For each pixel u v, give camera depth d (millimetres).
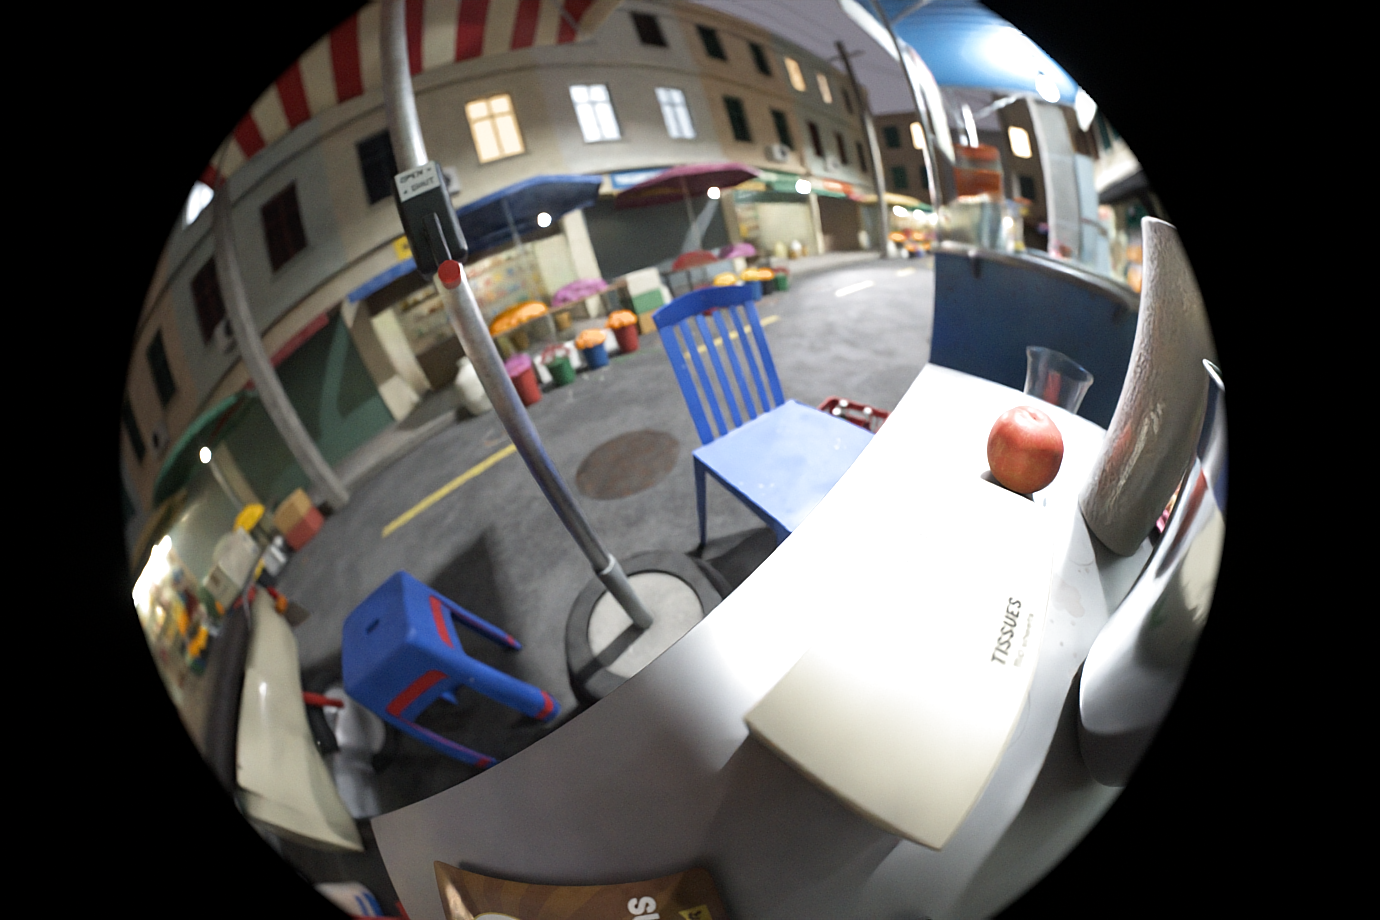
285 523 1897
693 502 1339
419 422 3595
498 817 104
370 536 1811
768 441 847
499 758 619
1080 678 60
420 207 219
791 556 230
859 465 285
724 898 59
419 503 1985
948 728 66
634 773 131
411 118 149
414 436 3096
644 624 788
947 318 745
